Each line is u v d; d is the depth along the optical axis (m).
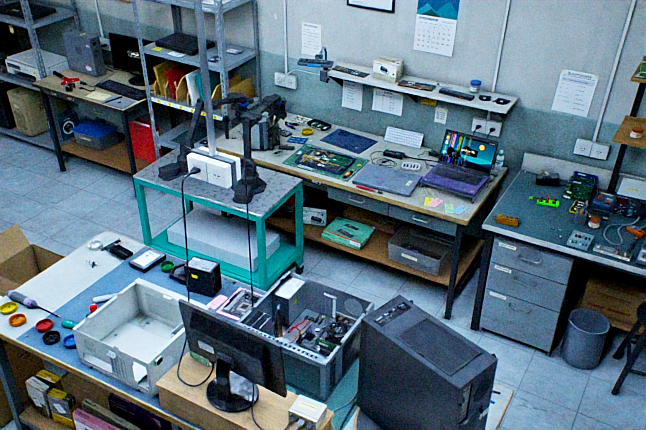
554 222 3.786
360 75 4.355
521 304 3.938
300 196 4.306
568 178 4.144
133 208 5.340
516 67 4.015
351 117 4.756
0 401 3.560
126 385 2.804
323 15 4.490
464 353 2.280
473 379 2.199
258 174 4.150
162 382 2.643
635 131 3.571
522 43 3.935
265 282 4.205
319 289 3.046
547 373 3.935
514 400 3.769
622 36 3.663
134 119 5.223
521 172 4.237
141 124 5.401
